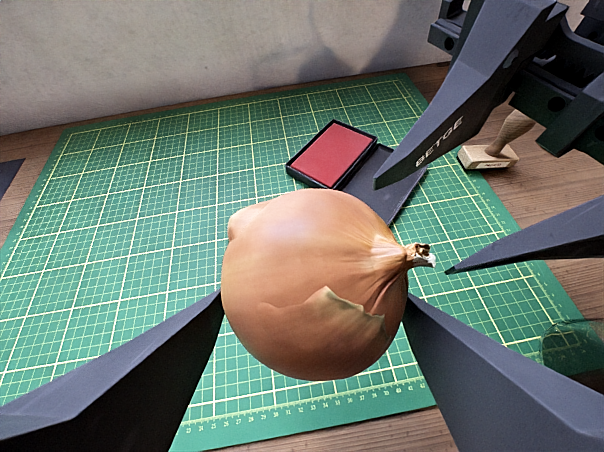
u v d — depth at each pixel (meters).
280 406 0.178
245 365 0.193
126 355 0.054
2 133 0.399
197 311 0.074
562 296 0.203
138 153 0.333
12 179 0.330
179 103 0.395
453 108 0.088
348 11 0.336
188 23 0.317
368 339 0.063
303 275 0.060
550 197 0.257
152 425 0.056
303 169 0.278
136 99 0.391
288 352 0.063
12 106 0.365
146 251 0.253
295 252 0.062
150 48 0.334
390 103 0.352
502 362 0.051
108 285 0.236
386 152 0.298
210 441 0.170
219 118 0.361
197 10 0.307
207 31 0.329
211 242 0.253
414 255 0.060
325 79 0.402
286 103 0.368
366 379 0.183
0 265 0.256
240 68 0.379
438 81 0.378
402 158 0.091
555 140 0.092
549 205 0.252
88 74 0.347
